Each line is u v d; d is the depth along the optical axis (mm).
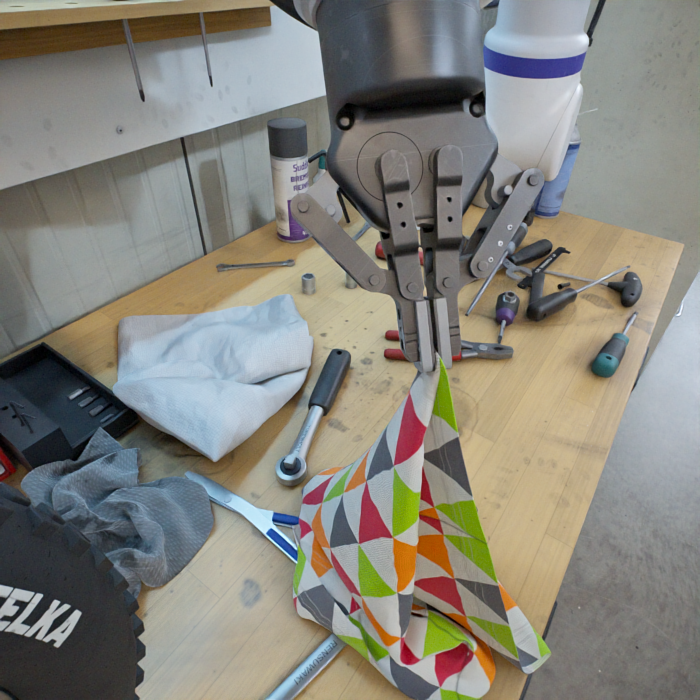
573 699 1062
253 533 457
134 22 565
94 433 508
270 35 759
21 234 731
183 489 475
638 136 1419
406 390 610
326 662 372
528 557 448
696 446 1621
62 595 158
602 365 622
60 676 172
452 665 365
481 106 225
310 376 624
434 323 240
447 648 360
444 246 230
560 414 587
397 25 190
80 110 574
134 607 208
